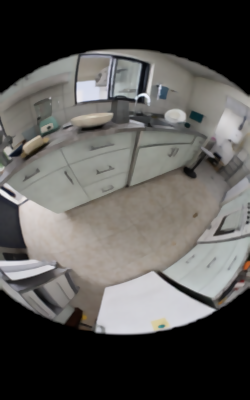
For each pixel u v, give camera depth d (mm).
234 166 1174
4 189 599
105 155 547
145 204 1118
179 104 599
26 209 899
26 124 233
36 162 308
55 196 616
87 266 651
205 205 1149
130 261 735
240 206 488
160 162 931
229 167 1305
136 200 1140
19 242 477
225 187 1466
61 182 541
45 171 392
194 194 1250
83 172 581
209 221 994
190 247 799
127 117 411
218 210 1101
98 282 521
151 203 1130
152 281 397
